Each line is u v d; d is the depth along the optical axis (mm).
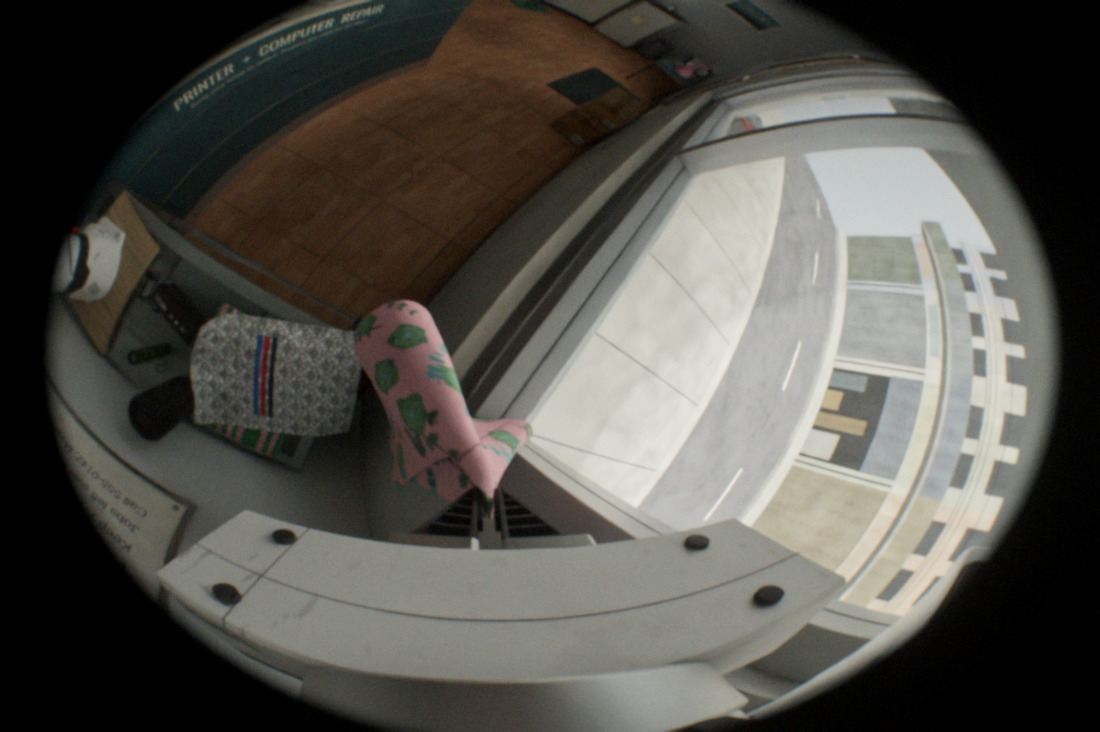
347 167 922
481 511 99
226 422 309
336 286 1056
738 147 431
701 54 1323
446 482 142
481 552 52
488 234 1321
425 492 326
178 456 193
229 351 308
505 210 1370
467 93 1050
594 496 247
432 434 143
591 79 1388
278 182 768
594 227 527
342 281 1065
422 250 1217
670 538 59
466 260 1245
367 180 995
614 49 1393
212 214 624
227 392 311
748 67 1078
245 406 331
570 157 1481
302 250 937
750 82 589
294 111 539
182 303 224
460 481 132
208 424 288
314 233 946
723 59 1272
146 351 168
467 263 1183
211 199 578
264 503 267
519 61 1088
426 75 878
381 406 748
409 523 307
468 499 106
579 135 1365
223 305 292
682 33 1039
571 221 500
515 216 1200
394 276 1179
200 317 260
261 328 337
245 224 748
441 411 148
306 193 865
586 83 1380
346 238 1029
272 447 361
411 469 180
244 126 375
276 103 392
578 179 893
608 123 1219
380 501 406
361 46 343
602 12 839
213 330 274
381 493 421
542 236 657
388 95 845
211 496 191
